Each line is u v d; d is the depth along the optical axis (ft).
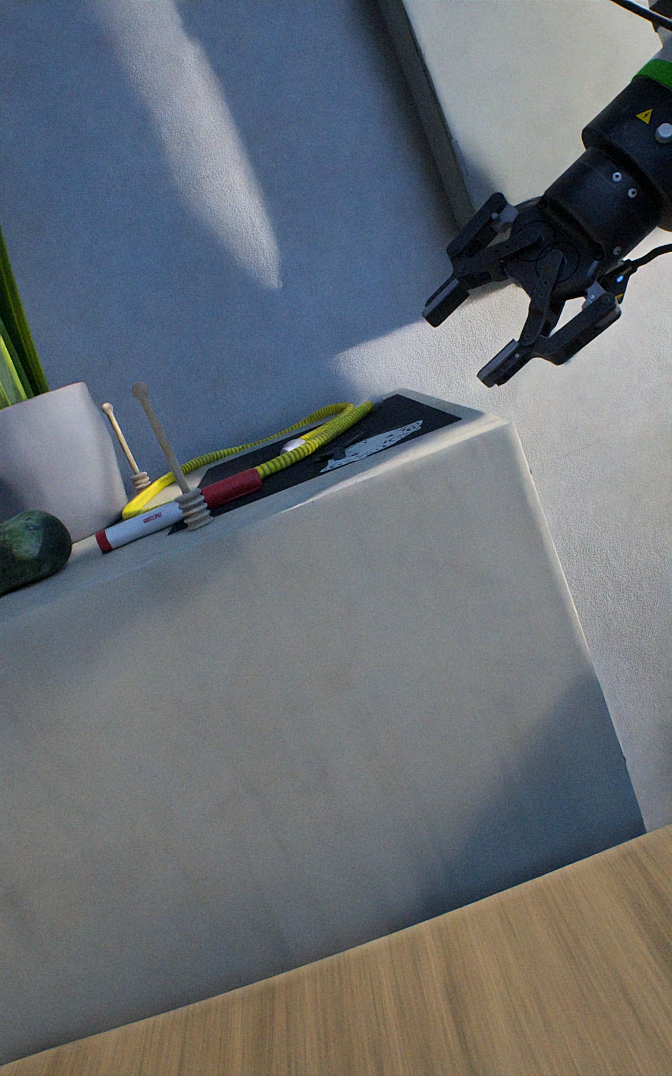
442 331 3.234
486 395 3.307
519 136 2.782
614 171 1.711
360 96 3.010
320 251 3.127
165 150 2.999
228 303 3.144
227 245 3.095
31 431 2.261
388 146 3.059
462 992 1.446
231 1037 1.536
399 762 1.816
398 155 3.070
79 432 2.355
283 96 2.988
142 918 1.857
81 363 3.152
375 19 2.948
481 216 1.950
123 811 1.790
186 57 2.928
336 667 1.752
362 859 1.865
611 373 3.328
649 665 3.646
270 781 1.801
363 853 1.862
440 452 1.661
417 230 3.138
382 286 3.176
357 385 3.256
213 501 2.010
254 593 1.699
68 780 1.762
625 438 3.396
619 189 1.713
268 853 1.842
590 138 1.787
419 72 2.796
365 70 2.989
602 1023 1.270
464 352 3.260
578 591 3.537
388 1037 1.407
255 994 1.631
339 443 2.304
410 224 3.131
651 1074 1.155
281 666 1.741
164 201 3.041
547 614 1.763
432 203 3.120
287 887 1.867
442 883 1.898
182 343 3.165
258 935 1.891
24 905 1.828
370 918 1.905
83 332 3.126
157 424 1.804
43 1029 1.913
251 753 1.782
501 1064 1.268
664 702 3.696
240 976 1.915
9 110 2.917
